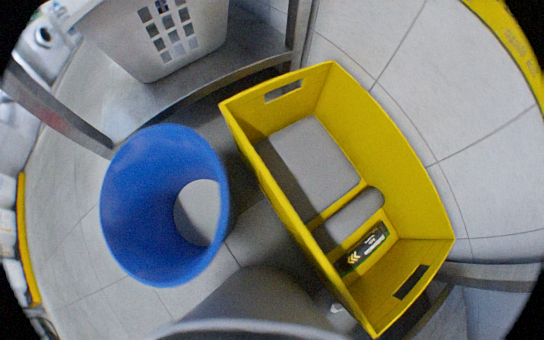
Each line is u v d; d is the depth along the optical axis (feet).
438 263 0.666
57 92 2.187
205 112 1.728
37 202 1.195
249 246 1.361
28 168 1.375
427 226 0.947
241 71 1.109
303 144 1.522
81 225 1.262
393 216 1.333
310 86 1.234
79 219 1.281
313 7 0.865
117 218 0.725
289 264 1.323
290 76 1.002
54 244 1.064
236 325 0.335
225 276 1.273
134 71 0.859
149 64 0.864
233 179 1.525
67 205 1.309
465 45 0.263
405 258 1.015
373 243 1.202
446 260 0.829
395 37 0.575
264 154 1.485
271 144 1.514
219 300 0.550
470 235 0.577
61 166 1.478
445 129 0.605
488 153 0.378
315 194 1.396
